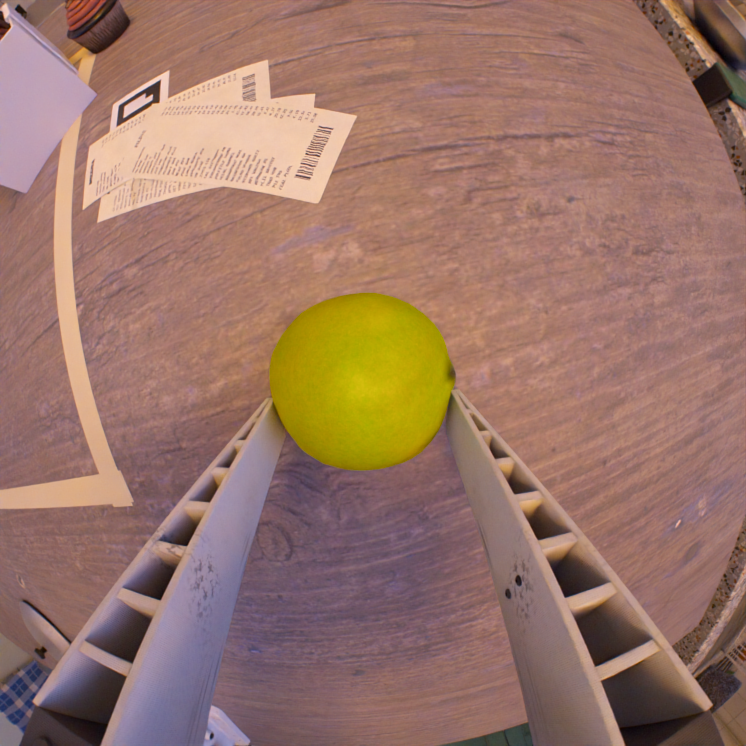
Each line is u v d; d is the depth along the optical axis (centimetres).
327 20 11.2
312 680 17.7
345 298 9.1
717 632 19.4
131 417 14.8
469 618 16.3
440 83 12.0
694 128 11.0
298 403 8.3
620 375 14.0
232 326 14.0
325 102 12.3
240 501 7.1
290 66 11.9
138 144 12.4
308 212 13.3
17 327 14.1
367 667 17.2
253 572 16.0
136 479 15.3
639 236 12.9
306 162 12.8
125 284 13.8
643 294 13.4
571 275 13.4
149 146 12.4
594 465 14.7
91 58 10.7
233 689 18.6
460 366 14.1
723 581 20.7
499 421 14.4
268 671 17.7
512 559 5.1
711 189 11.8
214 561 5.3
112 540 16.2
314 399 7.9
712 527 15.7
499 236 13.3
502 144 12.5
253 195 13.1
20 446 15.5
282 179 12.9
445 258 13.5
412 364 7.9
